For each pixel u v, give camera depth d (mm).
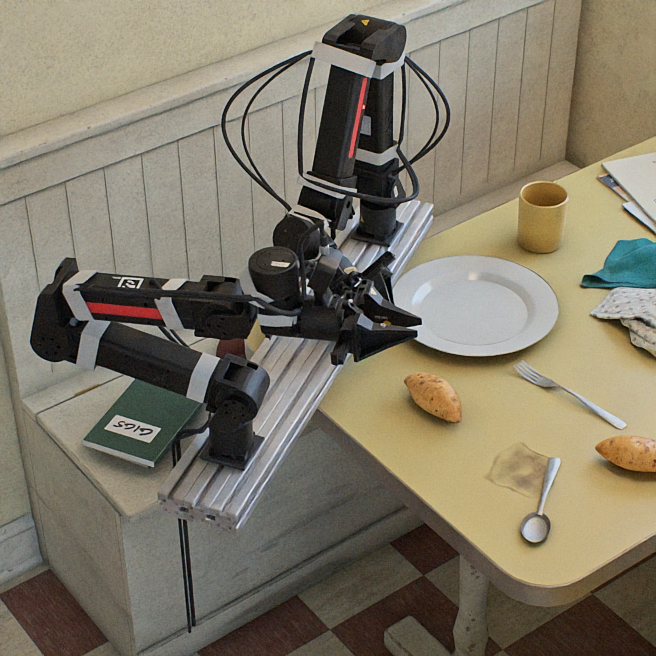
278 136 2868
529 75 3213
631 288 2515
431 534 3137
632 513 2122
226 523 2089
